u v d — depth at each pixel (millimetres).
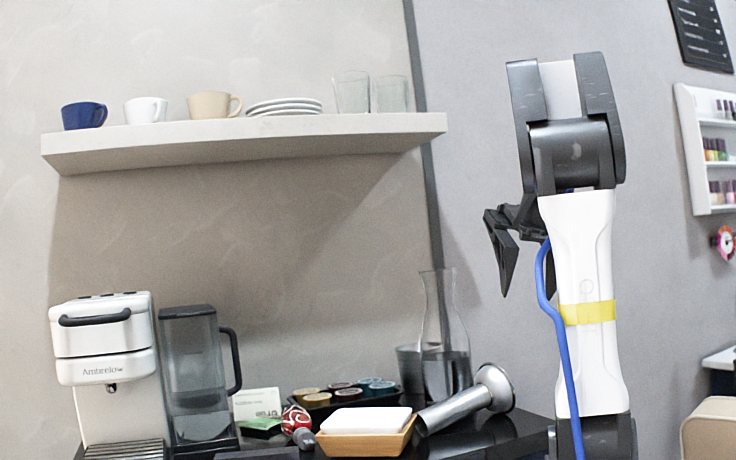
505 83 1328
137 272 1032
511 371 1293
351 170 1187
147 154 926
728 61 1653
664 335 1472
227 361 1081
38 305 961
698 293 1531
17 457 918
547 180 467
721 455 856
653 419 1450
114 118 1028
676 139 1530
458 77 1285
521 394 1300
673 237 1500
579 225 466
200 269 1074
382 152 1193
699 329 1528
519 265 1313
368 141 1058
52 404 957
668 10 1572
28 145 965
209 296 1077
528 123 489
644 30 1518
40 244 969
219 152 996
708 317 1546
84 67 1008
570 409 464
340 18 1195
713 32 1636
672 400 1479
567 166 465
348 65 1196
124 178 1031
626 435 460
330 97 1179
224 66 1106
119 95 1032
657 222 1479
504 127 1319
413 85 1244
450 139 1268
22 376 939
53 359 965
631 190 1450
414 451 765
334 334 1157
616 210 1426
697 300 1528
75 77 1001
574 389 464
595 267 464
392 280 1205
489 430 815
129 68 1040
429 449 766
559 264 476
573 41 1413
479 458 741
